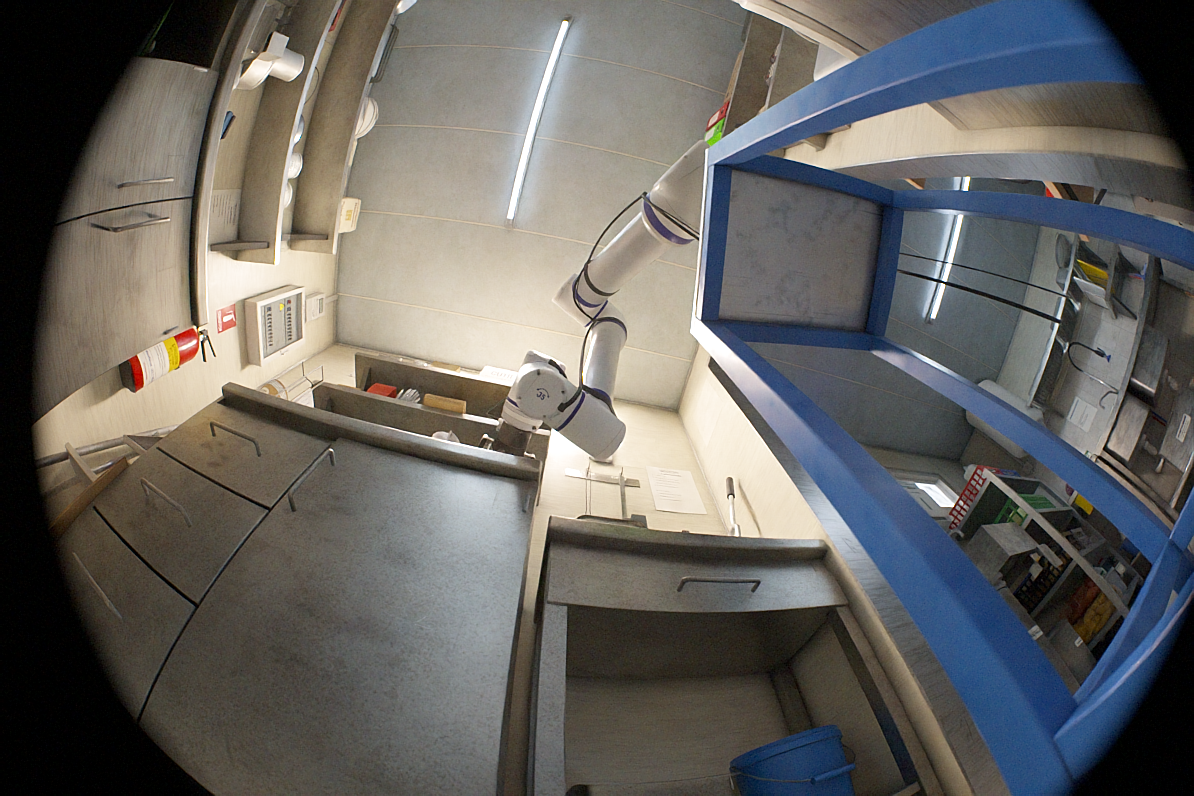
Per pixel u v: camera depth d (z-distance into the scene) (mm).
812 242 625
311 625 306
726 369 500
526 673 705
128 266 245
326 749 182
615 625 627
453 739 262
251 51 336
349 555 428
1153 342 714
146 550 205
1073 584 954
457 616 414
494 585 481
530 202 1798
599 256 1038
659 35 1467
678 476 1659
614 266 999
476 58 1430
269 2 416
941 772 268
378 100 1435
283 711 189
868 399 2429
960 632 115
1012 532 1029
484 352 2089
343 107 1090
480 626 412
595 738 591
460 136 1608
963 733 301
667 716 671
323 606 338
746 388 431
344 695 251
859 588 684
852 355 2281
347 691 257
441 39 1342
